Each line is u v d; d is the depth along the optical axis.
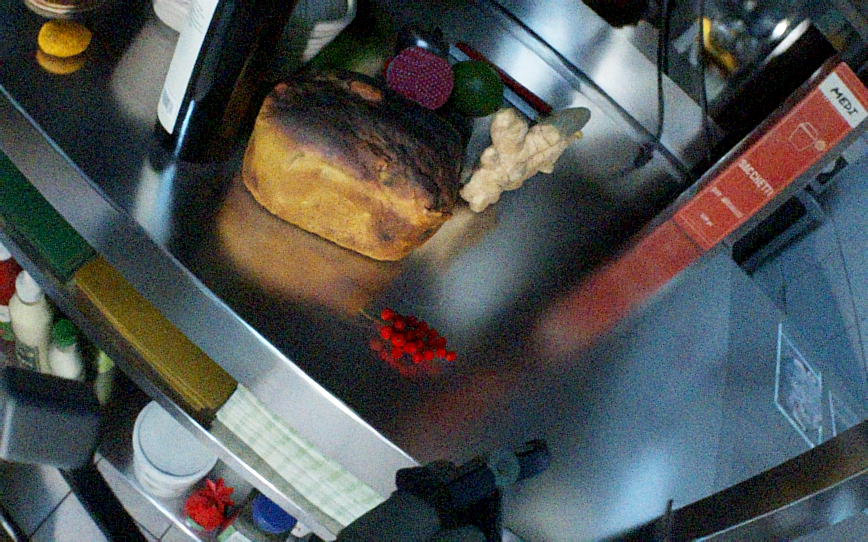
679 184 0.910
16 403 0.106
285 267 0.440
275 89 0.434
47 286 0.623
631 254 0.704
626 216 0.750
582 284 0.617
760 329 0.930
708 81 0.827
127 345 0.631
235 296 0.405
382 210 0.440
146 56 0.483
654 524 0.482
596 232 0.689
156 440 0.806
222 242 0.423
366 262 0.484
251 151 0.438
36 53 0.419
